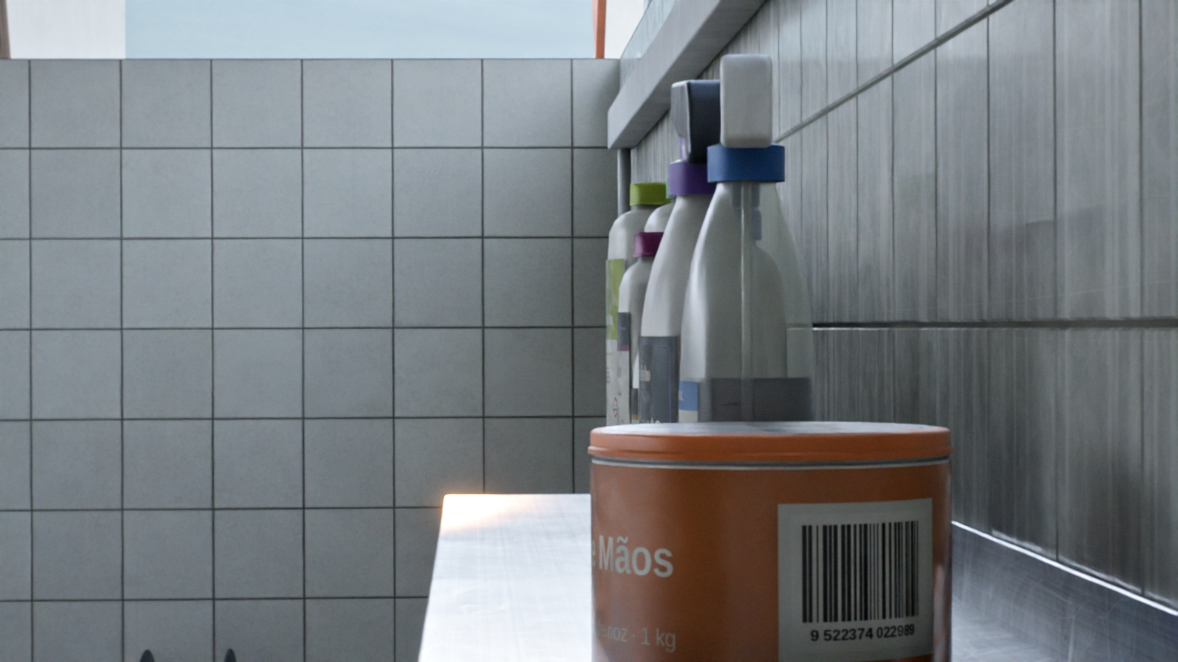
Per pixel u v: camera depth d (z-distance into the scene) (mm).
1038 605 1180
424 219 4589
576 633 1254
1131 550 1034
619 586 1043
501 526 1932
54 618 4561
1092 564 1099
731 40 2618
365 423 4584
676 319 1359
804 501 1011
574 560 1647
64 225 4562
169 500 4569
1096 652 1070
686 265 1366
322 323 4581
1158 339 992
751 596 1011
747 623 1011
